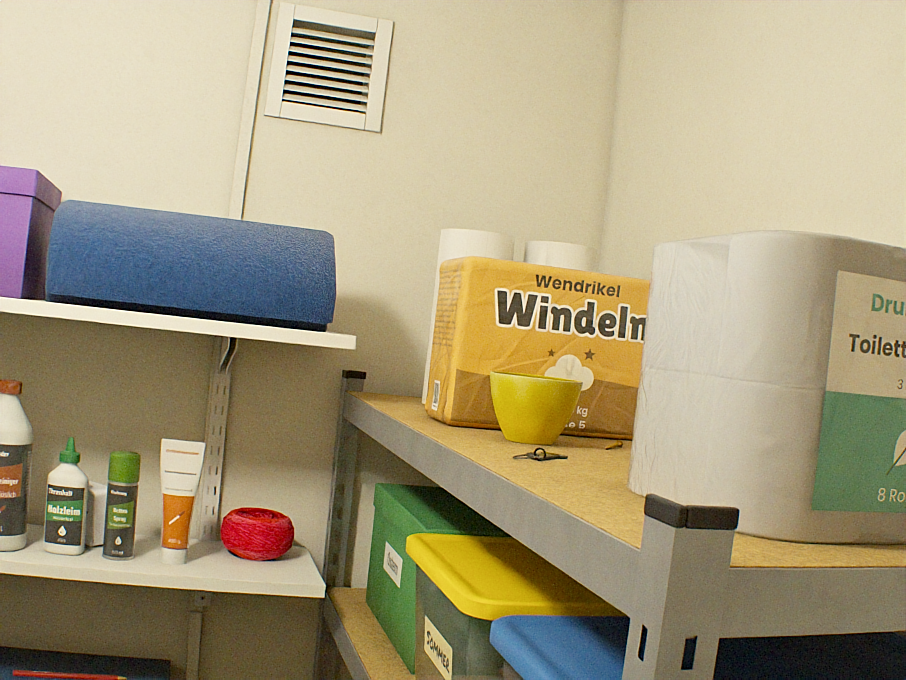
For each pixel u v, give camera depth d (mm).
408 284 1606
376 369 1595
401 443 1116
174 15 1495
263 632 1555
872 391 595
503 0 1638
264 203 1541
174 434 1512
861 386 593
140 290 1235
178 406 1513
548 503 669
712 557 498
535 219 1661
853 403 592
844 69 1059
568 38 1670
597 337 1172
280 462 1558
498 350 1141
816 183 1099
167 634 1514
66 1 1449
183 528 1342
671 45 1499
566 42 1669
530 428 1024
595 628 800
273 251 1293
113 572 1261
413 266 1608
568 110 1673
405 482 1612
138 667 1457
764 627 511
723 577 500
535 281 1151
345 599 1490
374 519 1488
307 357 1565
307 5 1550
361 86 1581
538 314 1152
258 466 1548
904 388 603
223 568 1357
